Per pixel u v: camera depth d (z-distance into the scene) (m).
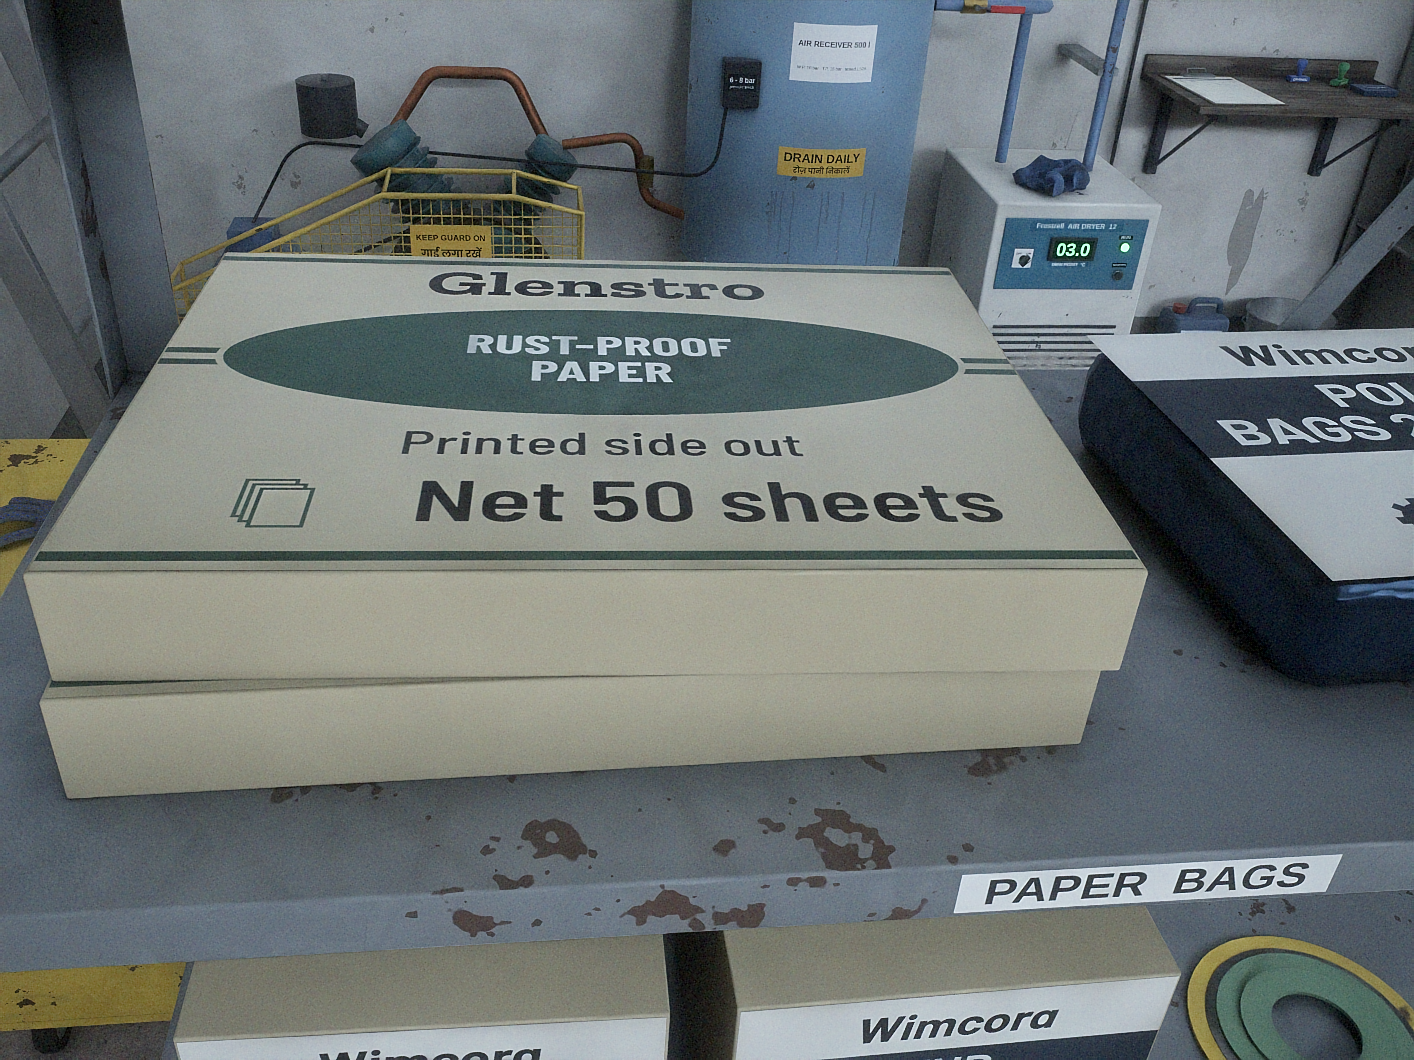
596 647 0.497
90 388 2.206
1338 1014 0.932
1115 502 0.741
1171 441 0.682
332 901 0.469
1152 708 0.586
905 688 0.530
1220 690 0.600
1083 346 3.638
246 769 0.506
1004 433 0.589
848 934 0.719
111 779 0.500
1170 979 0.710
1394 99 3.698
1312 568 0.575
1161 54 3.806
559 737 0.519
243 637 0.481
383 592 0.475
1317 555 0.572
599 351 0.640
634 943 0.706
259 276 0.697
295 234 3.179
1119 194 3.490
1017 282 3.501
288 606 0.475
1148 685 0.600
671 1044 0.882
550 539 0.495
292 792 0.513
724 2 3.066
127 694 0.482
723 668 0.508
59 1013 1.855
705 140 3.278
